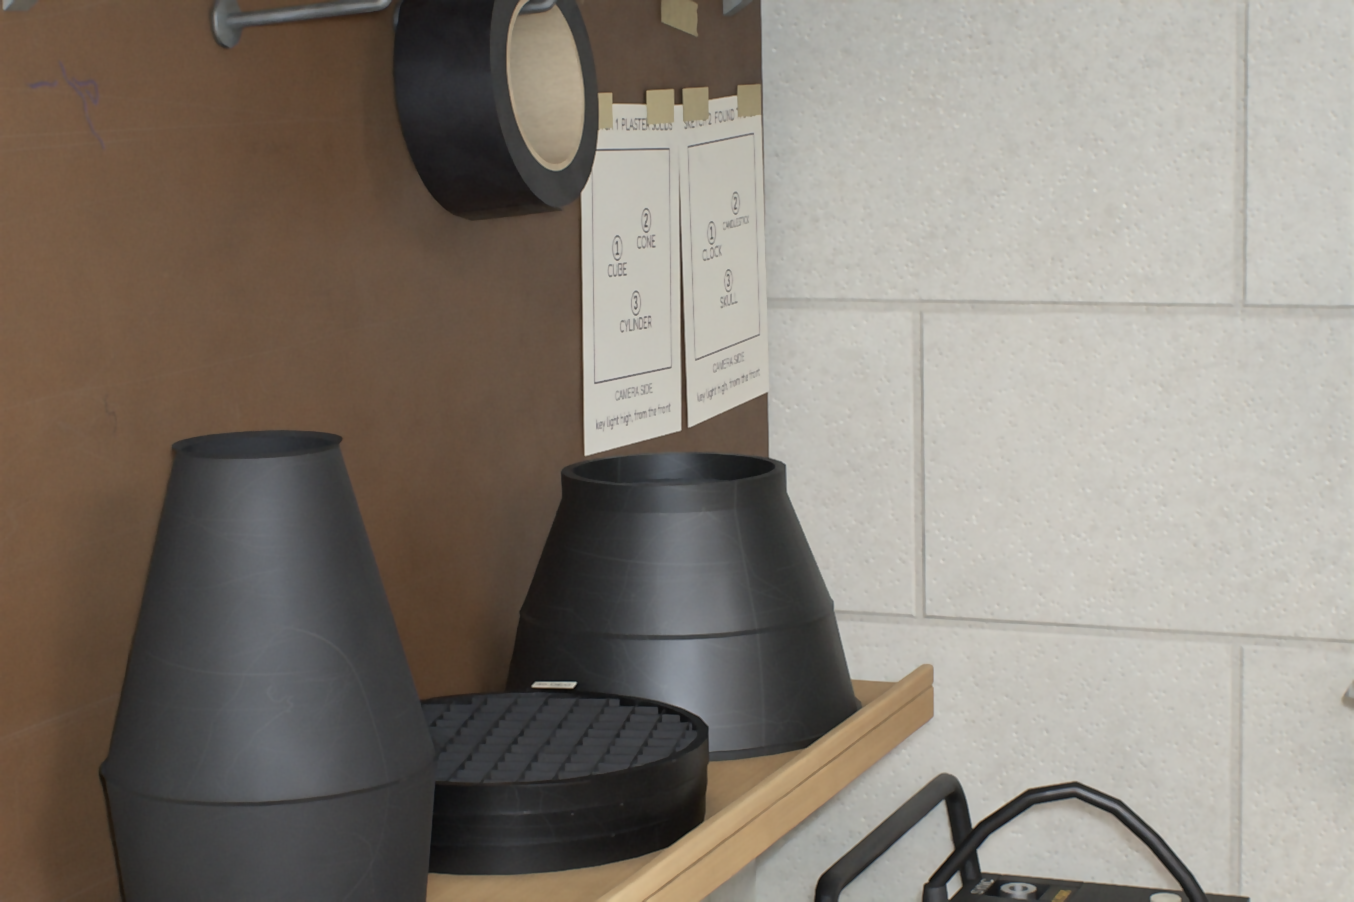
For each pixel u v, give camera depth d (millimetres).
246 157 1170
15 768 1032
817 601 1354
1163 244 1685
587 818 1138
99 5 1066
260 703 988
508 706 1275
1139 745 1736
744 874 1827
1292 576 1685
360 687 1005
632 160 1552
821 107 1755
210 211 1145
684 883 1129
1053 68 1695
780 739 1319
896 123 1738
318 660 996
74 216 1055
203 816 987
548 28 1299
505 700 1290
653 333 1590
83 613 1070
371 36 1268
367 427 1277
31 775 1042
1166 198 1681
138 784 1001
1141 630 1725
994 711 1769
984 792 1779
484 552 1396
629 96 1548
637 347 1568
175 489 1012
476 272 1377
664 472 1426
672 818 1167
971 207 1727
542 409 1455
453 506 1362
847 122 1750
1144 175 1684
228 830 986
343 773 995
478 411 1385
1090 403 1717
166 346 1118
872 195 1750
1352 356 1652
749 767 1291
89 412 1069
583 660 1321
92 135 1064
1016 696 1762
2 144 1011
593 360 1512
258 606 992
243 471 997
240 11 1156
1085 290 1708
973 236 1729
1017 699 1762
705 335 1665
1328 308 1654
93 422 1072
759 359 1753
